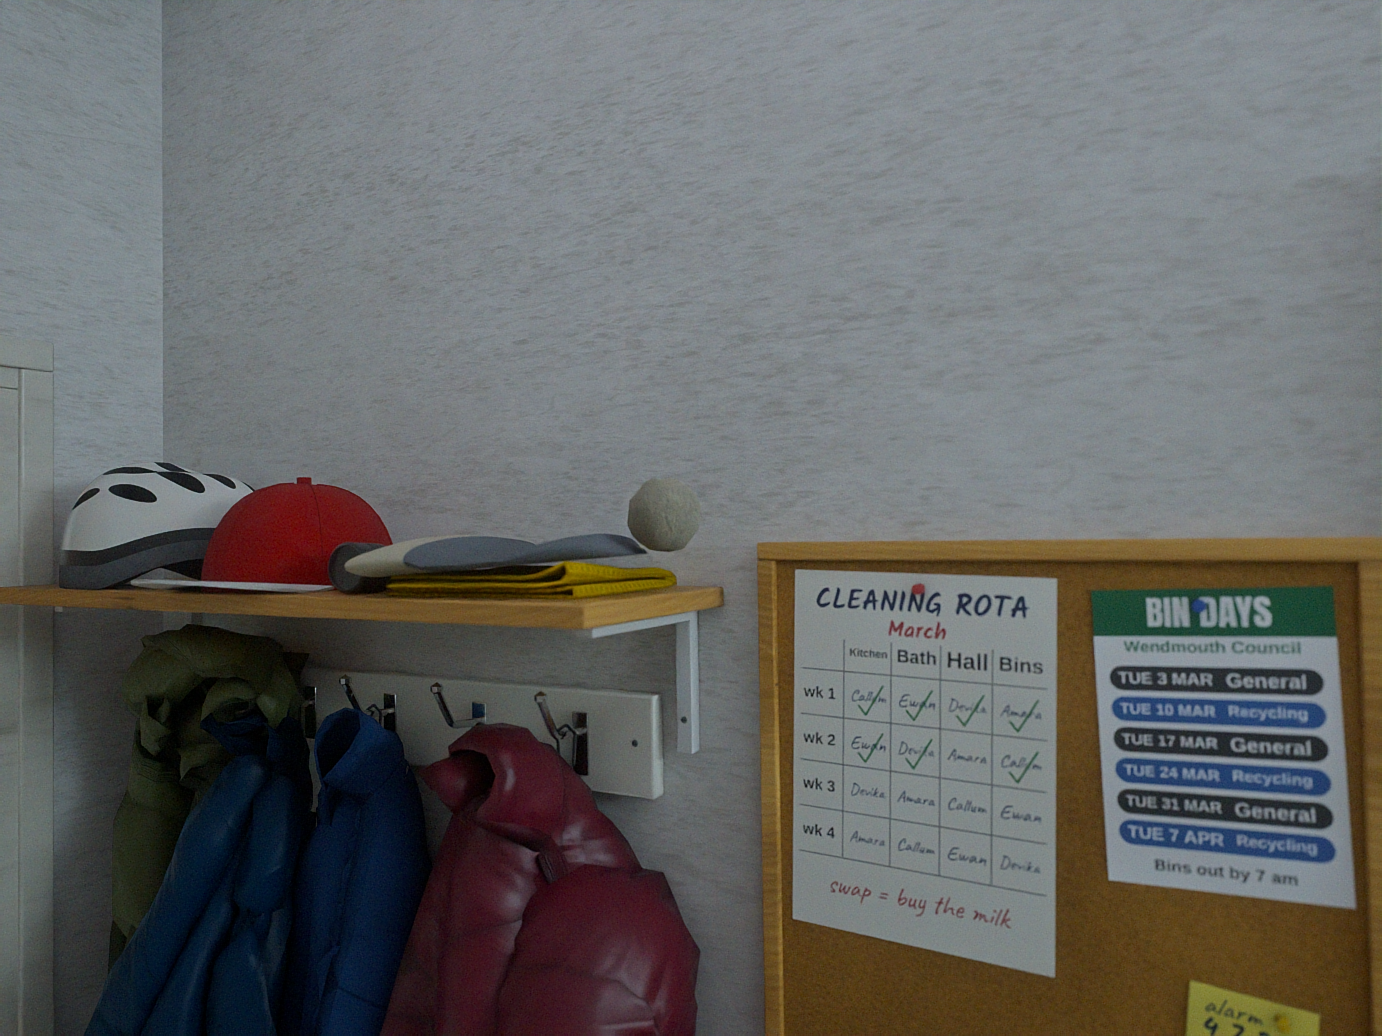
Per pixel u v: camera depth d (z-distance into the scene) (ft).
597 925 2.579
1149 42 2.277
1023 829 2.354
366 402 3.532
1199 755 2.171
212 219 3.982
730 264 2.810
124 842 3.482
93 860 3.832
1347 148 2.085
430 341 3.382
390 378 3.474
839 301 2.645
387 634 3.467
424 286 3.399
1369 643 2.007
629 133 2.987
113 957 3.558
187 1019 3.002
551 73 3.137
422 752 3.289
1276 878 2.096
